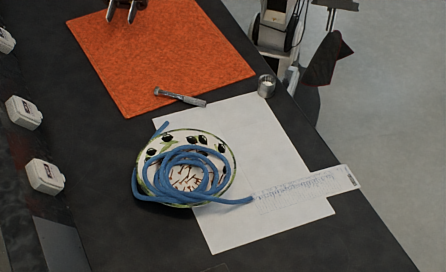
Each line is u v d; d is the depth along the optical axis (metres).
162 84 1.619
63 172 1.426
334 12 1.587
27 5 1.827
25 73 1.637
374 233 1.342
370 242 1.327
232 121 1.545
